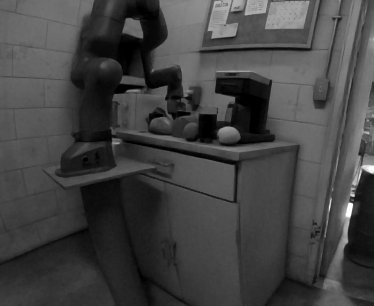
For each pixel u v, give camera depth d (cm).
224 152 68.1
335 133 111.4
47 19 56.1
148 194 83.9
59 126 88.8
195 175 74.6
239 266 83.4
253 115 96.0
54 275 74.6
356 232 173.5
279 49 104.6
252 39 103.6
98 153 50.2
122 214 64.9
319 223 127.1
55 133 87.1
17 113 59.0
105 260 59.7
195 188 76.3
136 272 73.7
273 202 103.9
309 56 103.3
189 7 104.0
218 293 90.7
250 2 96.9
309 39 98.5
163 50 116.0
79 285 78.8
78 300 71.0
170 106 88.0
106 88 45.3
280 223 118.3
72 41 77.5
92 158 49.2
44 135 79.7
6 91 49.1
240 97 86.1
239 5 97.9
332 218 140.0
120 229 63.6
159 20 59.9
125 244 66.6
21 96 58.6
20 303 49.5
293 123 115.1
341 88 104.4
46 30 58.5
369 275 165.4
